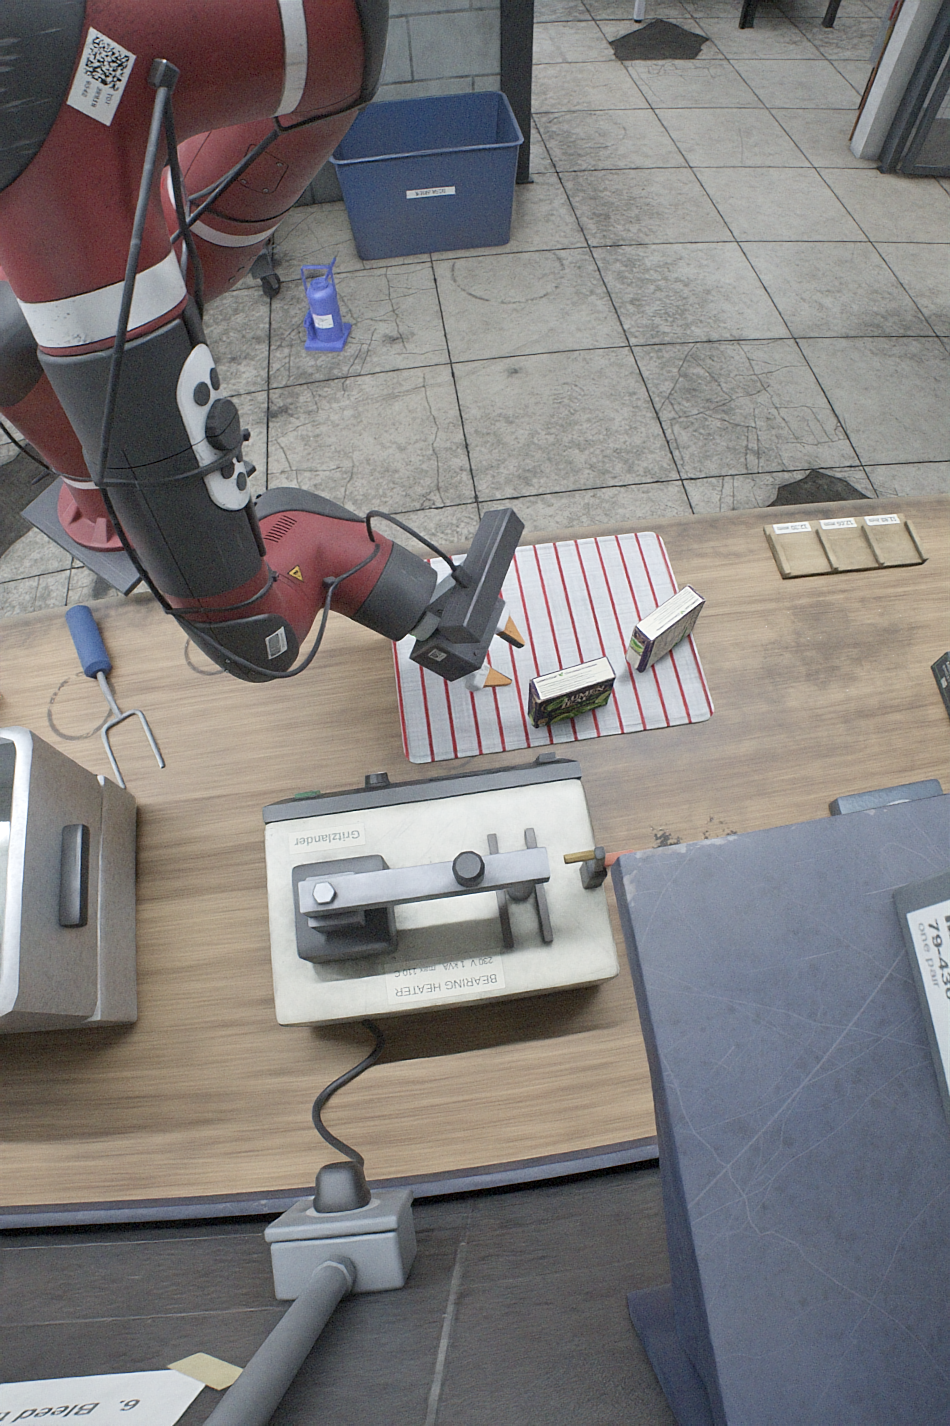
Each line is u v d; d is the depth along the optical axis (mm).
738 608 868
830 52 3380
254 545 486
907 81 2580
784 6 3645
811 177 2805
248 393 2266
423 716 816
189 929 729
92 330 335
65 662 856
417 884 548
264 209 505
